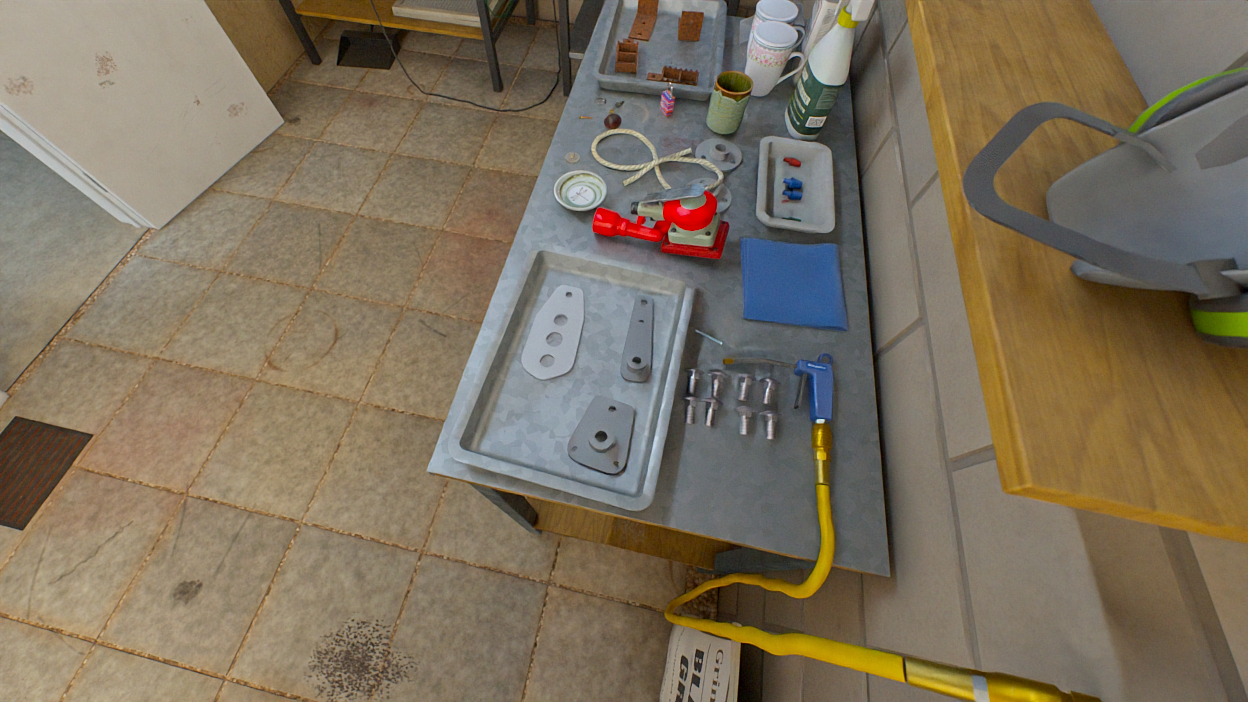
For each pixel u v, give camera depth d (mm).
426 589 1322
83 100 1573
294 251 1889
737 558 984
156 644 1252
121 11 1579
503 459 596
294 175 2093
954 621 462
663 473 596
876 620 586
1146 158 268
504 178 2101
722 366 669
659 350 677
